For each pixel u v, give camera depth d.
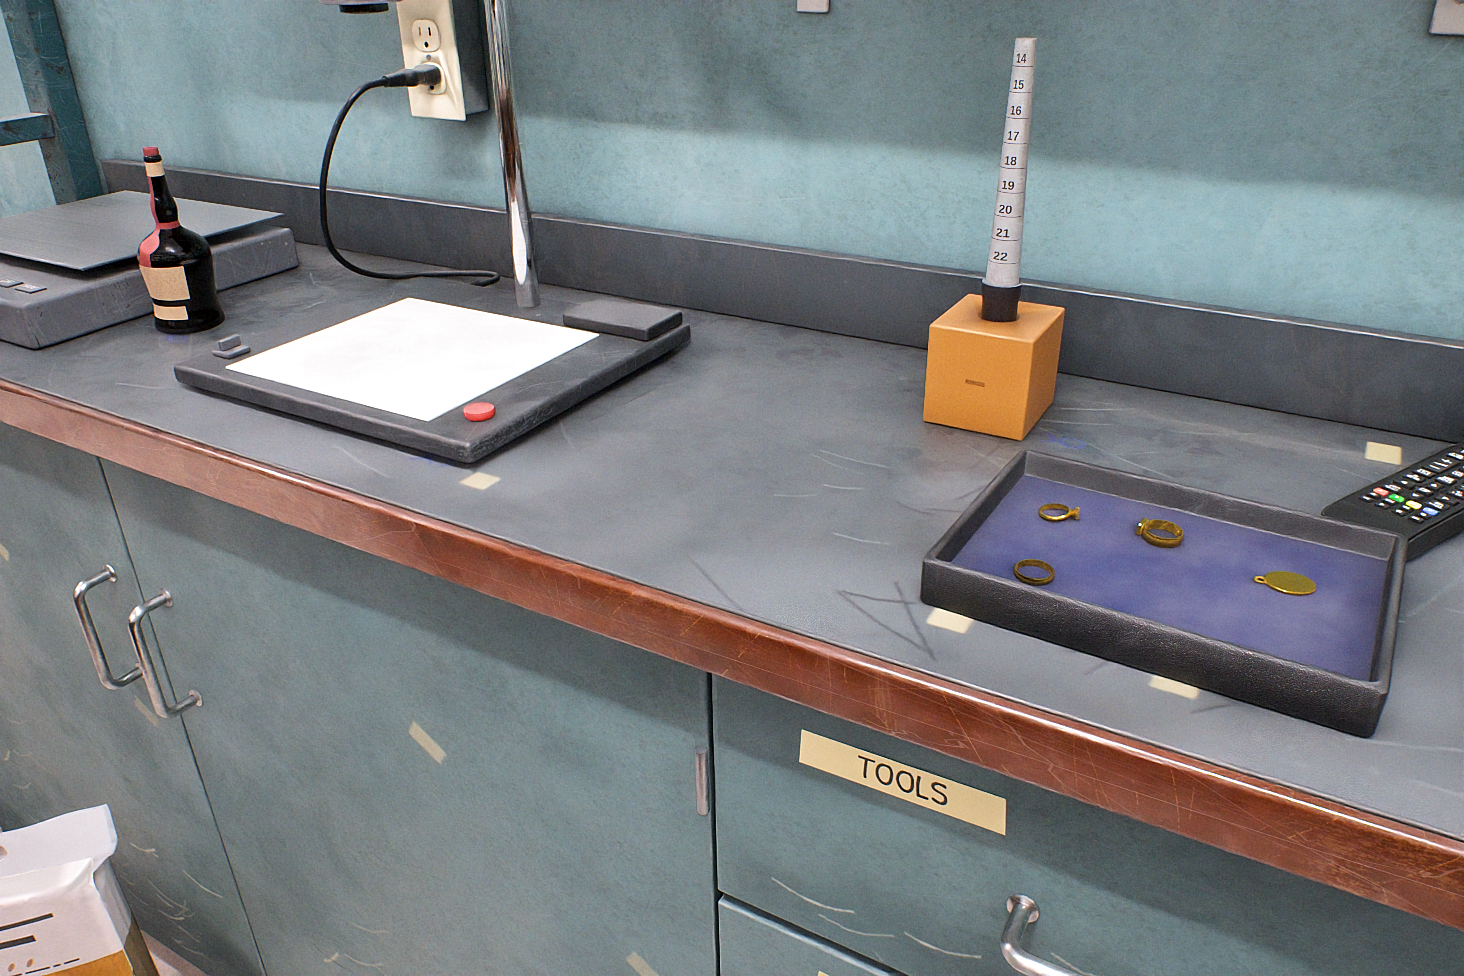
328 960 1.078
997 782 0.545
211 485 0.772
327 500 0.705
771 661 0.560
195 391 0.861
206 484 0.775
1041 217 0.841
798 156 0.925
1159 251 0.807
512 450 0.753
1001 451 0.741
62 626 1.077
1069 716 0.493
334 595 0.789
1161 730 0.482
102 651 0.973
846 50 0.865
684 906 0.726
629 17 0.952
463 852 0.848
